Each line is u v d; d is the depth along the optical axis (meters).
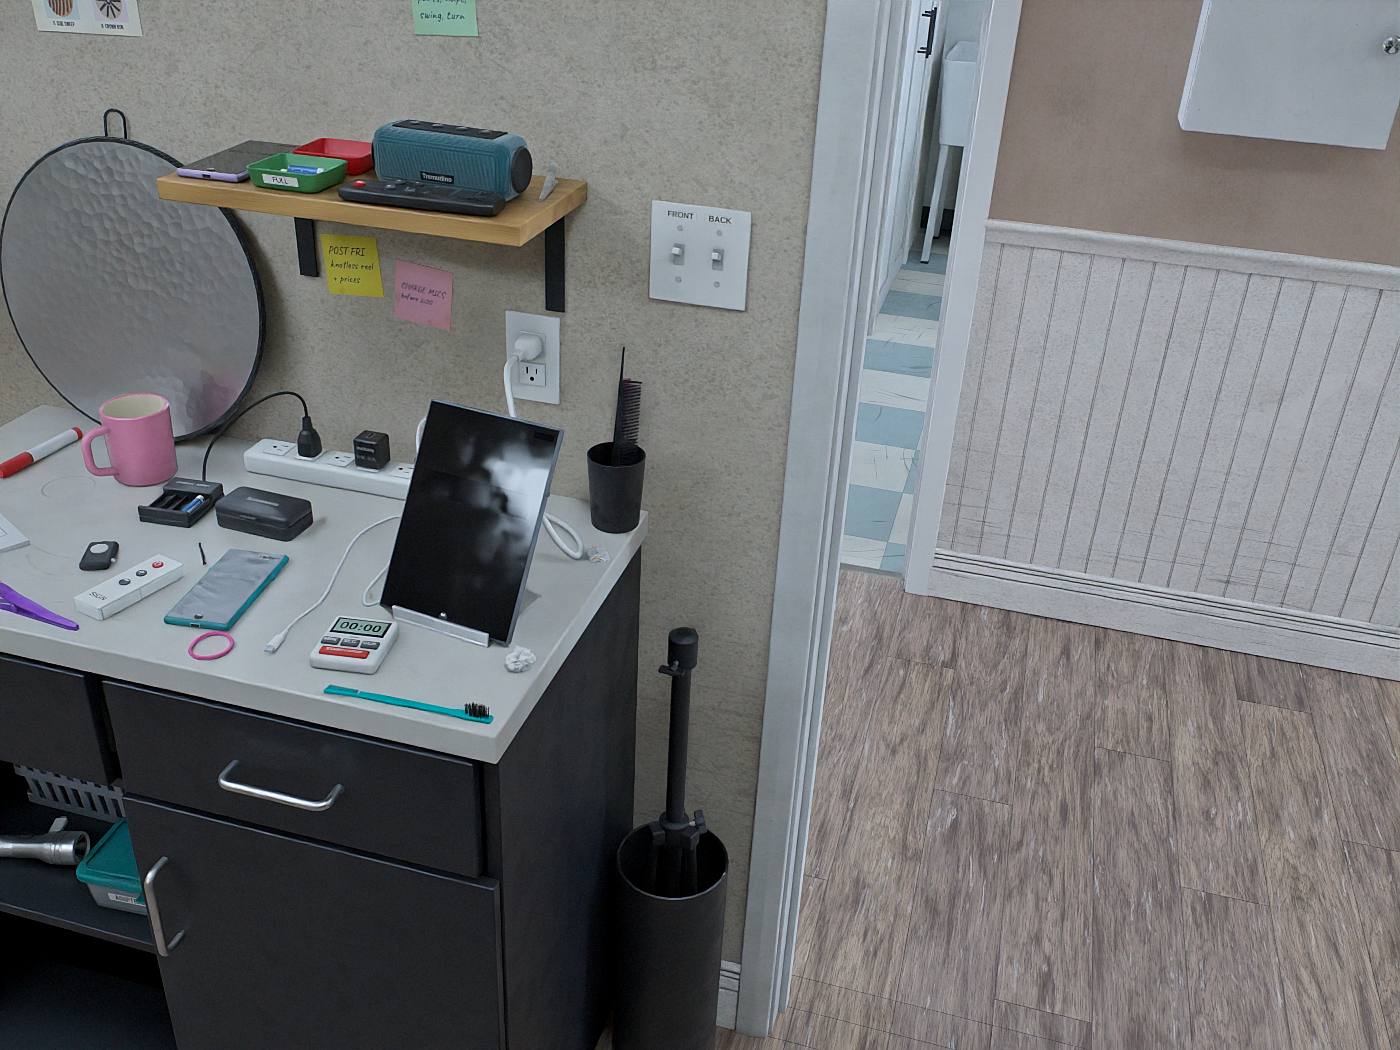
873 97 1.325
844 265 1.404
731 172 1.402
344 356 1.650
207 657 1.302
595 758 1.604
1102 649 3.023
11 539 1.482
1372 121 2.330
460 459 1.372
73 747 1.393
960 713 2.777
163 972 1.542
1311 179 2.538
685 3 1.333
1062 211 2.695
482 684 1.290
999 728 2.737
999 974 2.146
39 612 1.349
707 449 1.568
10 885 1.679
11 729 1.408
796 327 1.464
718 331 1.493
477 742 1.228
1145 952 2.204
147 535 1.516
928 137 5.792
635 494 1.554
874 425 4.093
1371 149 2.485
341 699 1.258
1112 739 2.722
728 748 1.776
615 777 1.721
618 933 1.786
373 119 1.488
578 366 1.564
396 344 1.620
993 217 2.739
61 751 1.402
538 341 1.544
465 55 1.422
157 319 1.656
